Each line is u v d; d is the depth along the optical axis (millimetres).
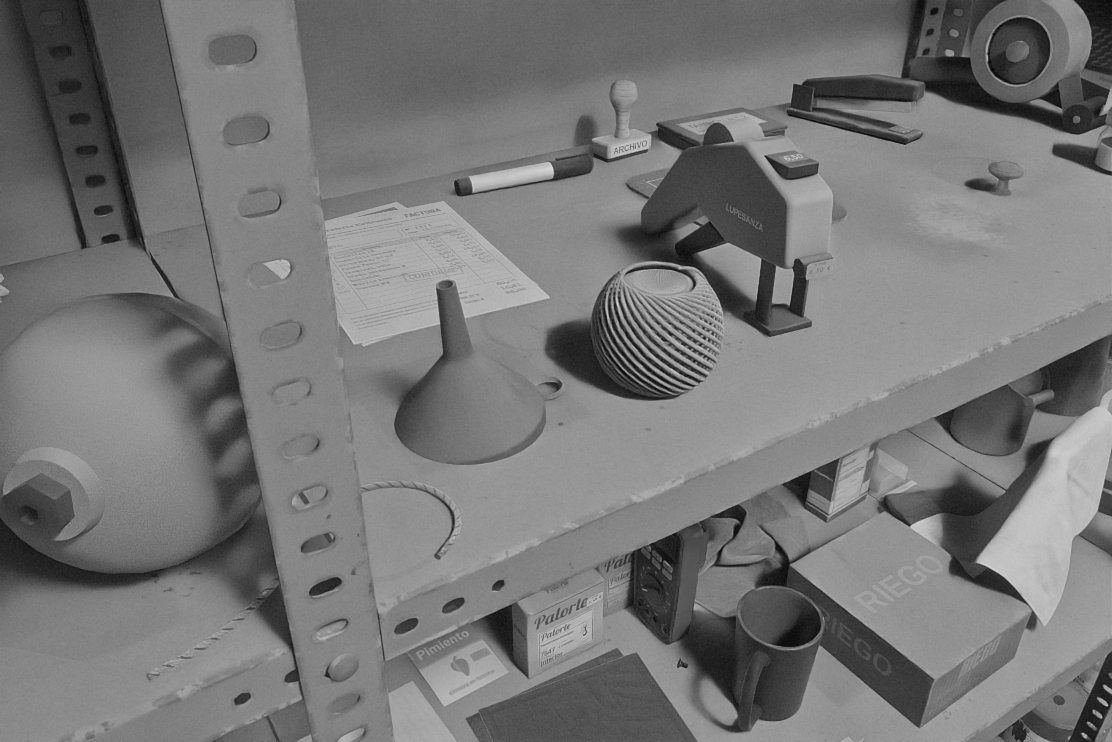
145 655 410
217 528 420
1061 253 763
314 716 438
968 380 636
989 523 1169
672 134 985
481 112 935
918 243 779
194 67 284
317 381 357
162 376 391
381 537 473
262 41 291
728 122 652
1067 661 1072
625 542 511
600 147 940
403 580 448
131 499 384
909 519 1230
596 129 1020
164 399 388
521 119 963
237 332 330
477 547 467
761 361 619
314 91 836
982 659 1015
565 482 511
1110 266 742
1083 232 798
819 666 1066
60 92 710
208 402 400
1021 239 786
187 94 286
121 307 408
